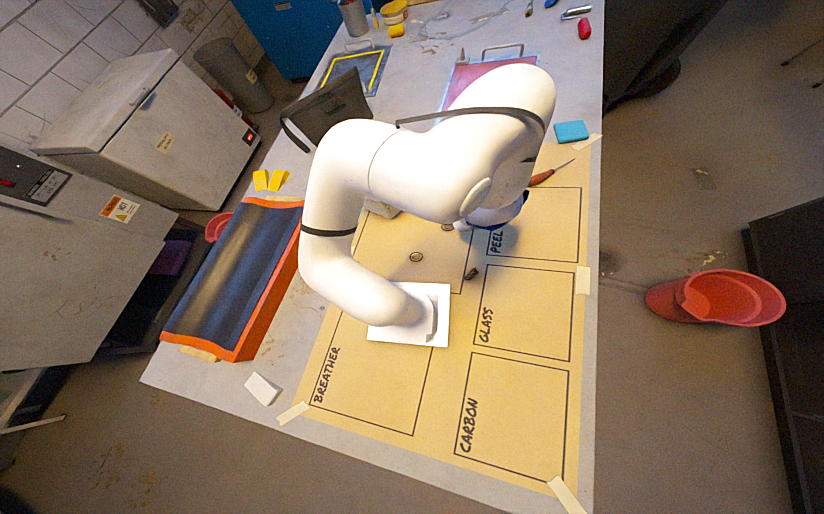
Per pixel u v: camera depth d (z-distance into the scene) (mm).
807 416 853
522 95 160
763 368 1029
